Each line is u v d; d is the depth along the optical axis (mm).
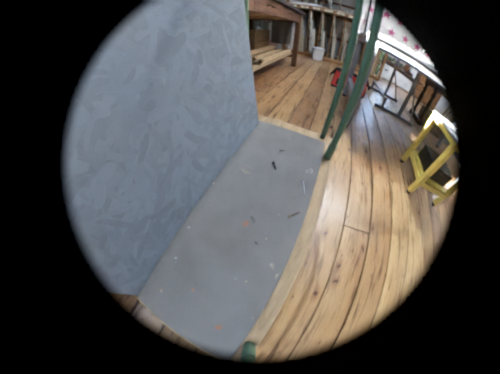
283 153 561
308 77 1628
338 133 453
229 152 516
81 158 114
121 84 146
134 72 158
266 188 468
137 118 198
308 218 410
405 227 498
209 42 272
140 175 232
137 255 231
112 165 172
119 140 176
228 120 457
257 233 379
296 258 338
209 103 358
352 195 640
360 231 525
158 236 295
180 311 218
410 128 1131
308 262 464
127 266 200
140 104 194
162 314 199
